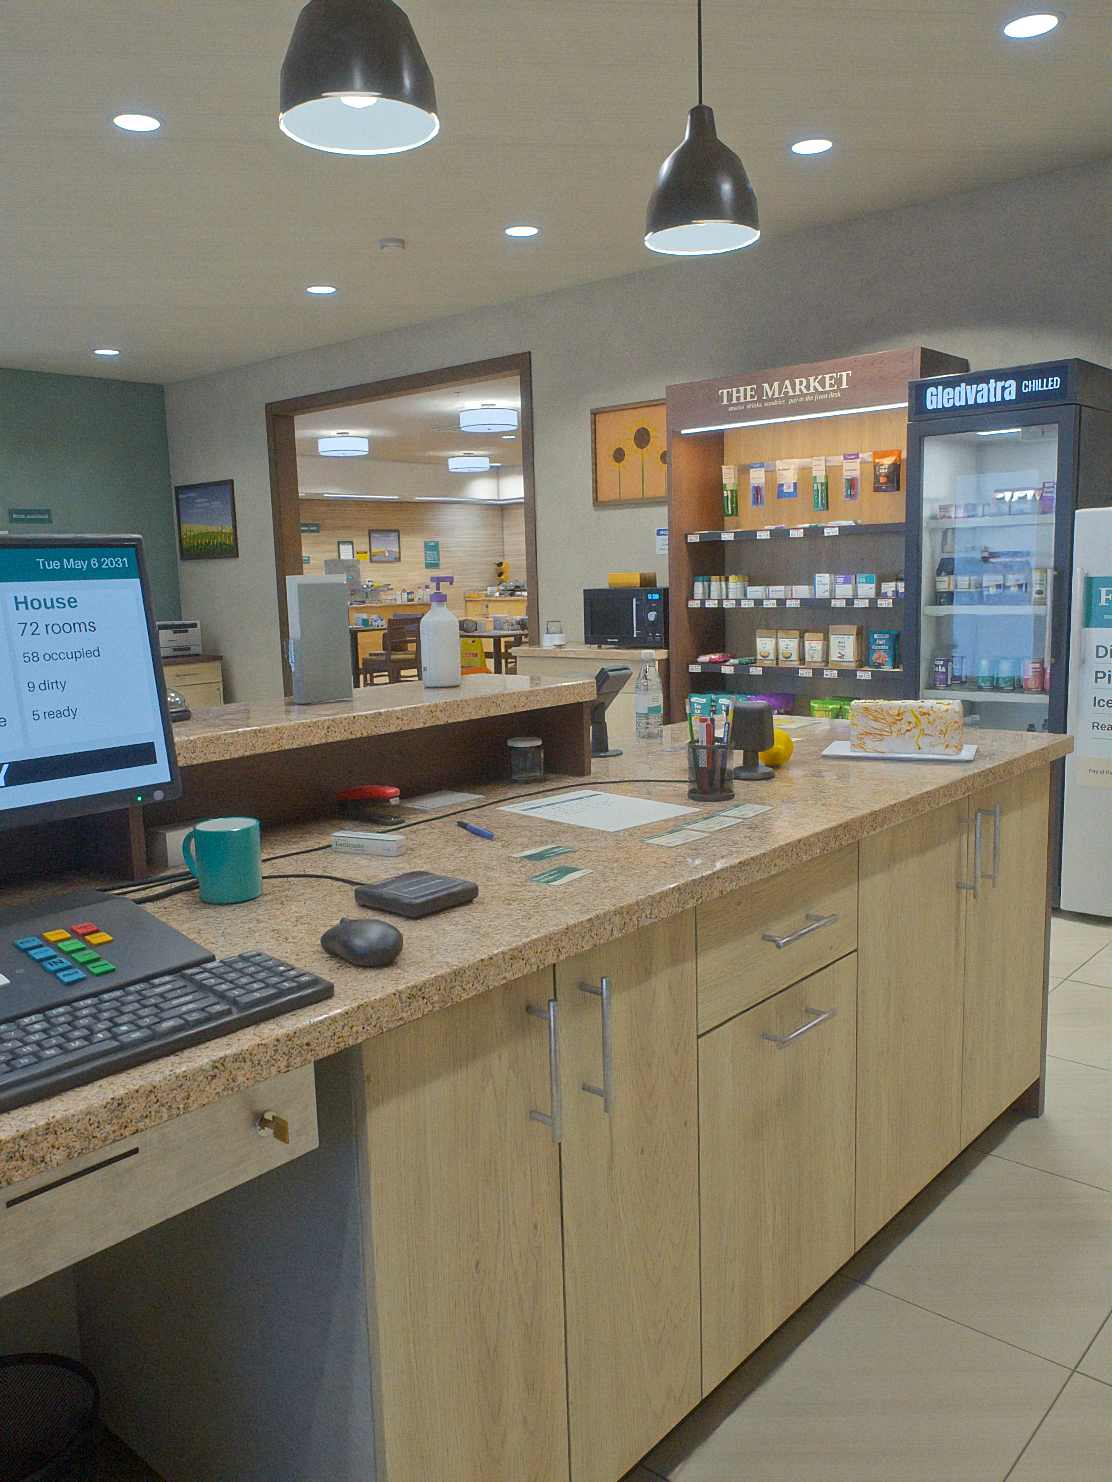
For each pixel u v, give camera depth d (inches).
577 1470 58.30
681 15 122.88
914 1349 76.68
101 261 210.17
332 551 615.80
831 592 197.45
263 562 323.49
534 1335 54.92
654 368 229.36
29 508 318.13
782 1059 70.63
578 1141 56.27
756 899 66.90
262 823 75.08
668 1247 62.89
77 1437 55.29
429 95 59.79
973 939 92.07
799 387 189.98
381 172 168.05
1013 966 99.30
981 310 186.63
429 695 80.57
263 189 173.85
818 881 72.27
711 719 80.63
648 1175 60.94
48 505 321.95
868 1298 82.10
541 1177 54.39
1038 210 179.04
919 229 191.44
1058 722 162.34
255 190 174.19
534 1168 53.96
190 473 341.40
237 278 224.97
